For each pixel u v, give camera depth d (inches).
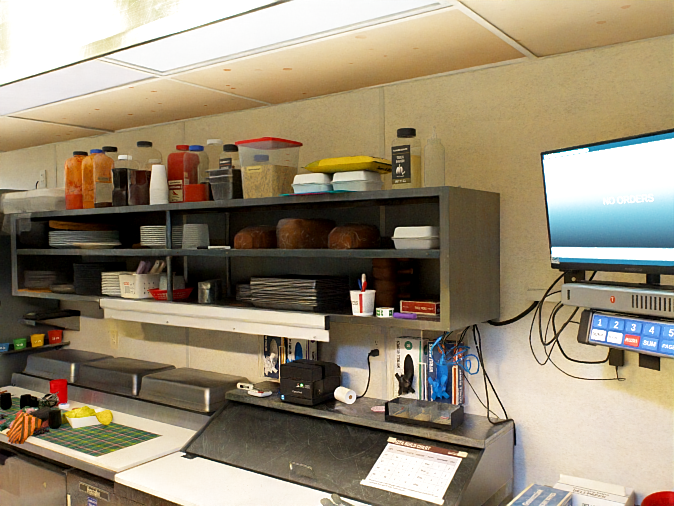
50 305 155.26
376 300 95.04
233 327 98.94
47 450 102.31
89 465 95.49
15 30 42.74
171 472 89.83
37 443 104.34
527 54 84.33
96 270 123.48
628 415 81.78
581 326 63.10
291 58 85.88
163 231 112.80
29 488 106.68
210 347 126.94
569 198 65.31
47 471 103.19
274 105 114.54
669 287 57.61
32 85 98.80
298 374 97.83
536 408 88.76
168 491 83.05
